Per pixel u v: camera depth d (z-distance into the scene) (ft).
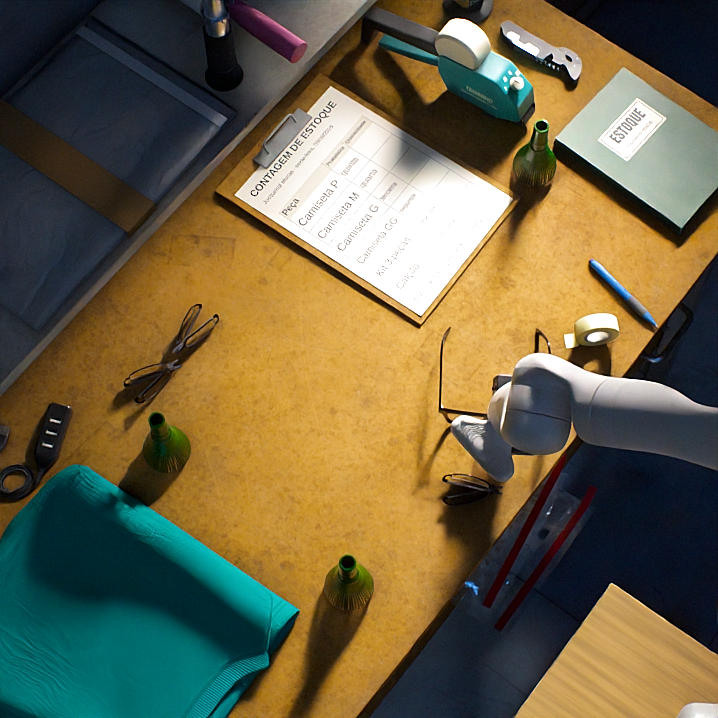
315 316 6.585
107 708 5.807
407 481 6.289
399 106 7.031
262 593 5.982
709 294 9.676
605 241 6.768
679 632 6.538
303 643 6.001
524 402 5.313
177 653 5.916
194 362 6.484
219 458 6.310
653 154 6.894
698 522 9.054
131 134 5.070
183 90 5.142
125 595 5.991
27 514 5.968
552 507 9.073
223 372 6.468
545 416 5.290
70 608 5.969
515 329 6.582
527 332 6.578
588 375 5.220
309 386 6.452
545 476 6.315
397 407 6.422
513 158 6.931
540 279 6.683
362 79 7.087
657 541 9.000
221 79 5.147
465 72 6.811
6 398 6.395
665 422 4.883
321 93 7.019
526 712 6.383
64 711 5.724
